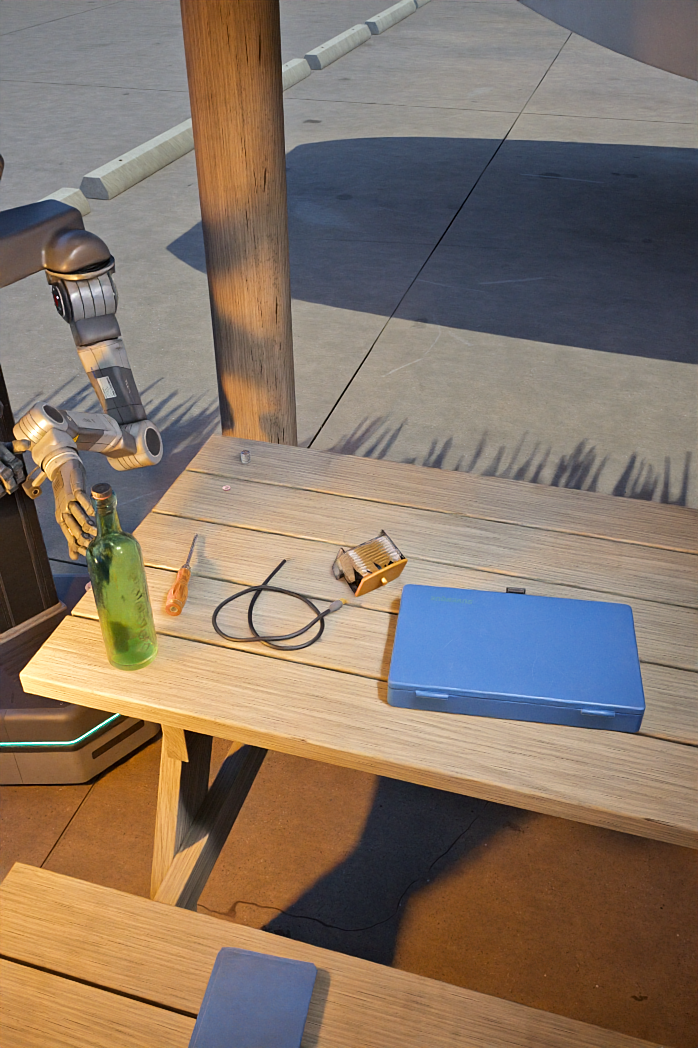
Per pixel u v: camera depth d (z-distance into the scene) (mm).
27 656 2122
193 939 1365
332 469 1828
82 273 1706
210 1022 1253
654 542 1635
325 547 1627
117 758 2150
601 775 1228
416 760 1249
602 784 1217
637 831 1191
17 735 2007
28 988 1307
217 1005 1271
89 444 1695
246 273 1902
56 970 1330
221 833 1614
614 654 1339
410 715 1314
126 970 1327
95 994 1300
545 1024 1265
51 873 1453
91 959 1341
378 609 1501
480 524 1680
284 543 1636
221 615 1485
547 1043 1245
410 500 1741
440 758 1252
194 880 1519
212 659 1405
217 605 1504
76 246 1687
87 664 1397
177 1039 1251
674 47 3892
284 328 2019
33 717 1983
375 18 10496
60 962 1337
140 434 1815
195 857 1518
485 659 1332
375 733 1287
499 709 1294
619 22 3890
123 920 1389
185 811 1534
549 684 1292
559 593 1525
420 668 1318
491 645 1355
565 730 1291
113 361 1778
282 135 1806
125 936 1369
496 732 1288
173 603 1462
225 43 1652
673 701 1333
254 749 1719
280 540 1643
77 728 2014
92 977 1319
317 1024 1266
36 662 1401
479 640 1364
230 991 1287
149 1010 1282
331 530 1667
